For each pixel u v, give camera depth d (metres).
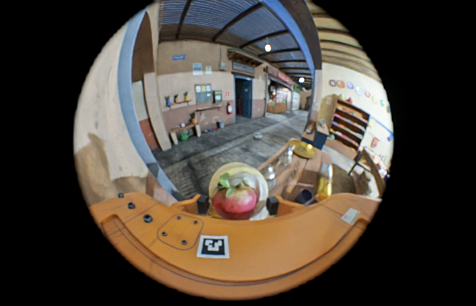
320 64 0.958
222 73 2.606
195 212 0.066
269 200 0.075
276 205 0.065
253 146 2.197
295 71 4.109
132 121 0.157
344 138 1.394
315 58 0.845
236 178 0.080
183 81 2.004
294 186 0.395
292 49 1.679
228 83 2.935
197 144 2.360
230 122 3.783
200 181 1.300
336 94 1.255
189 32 1.045
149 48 0.545
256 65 3.192
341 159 1.262
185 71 1.880
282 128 3.306
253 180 0.082
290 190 0.379
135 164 0.111
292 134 2.789
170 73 1.639
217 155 1.920
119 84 0.074
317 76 1.440
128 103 0.127
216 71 2.448
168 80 1.709
